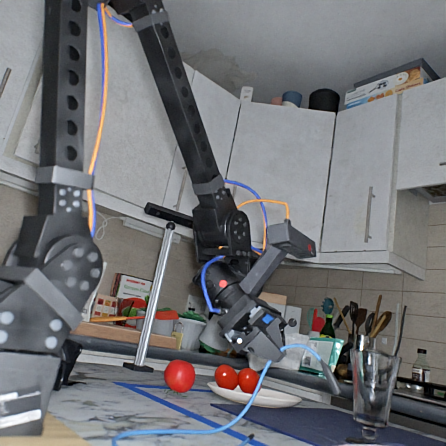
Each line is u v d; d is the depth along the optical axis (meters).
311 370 1.509
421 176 1.593
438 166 1.555
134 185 1.635
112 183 1.567
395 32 1.803
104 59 0.519
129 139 1.635
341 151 1.933
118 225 1.936
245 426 0.636
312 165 1.964
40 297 0.377
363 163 1.817
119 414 0.557
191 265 2.185
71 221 0.431
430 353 1.663
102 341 1.188
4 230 1.618
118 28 1.637
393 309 1.834
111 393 0.693
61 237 0.412
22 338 0.363
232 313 0.584
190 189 1.828
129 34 1.672
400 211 1.681
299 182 1.942
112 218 1.920
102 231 1.881
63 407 0.537
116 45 1.625
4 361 0.349
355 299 1.988
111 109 1.588
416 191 1.764
